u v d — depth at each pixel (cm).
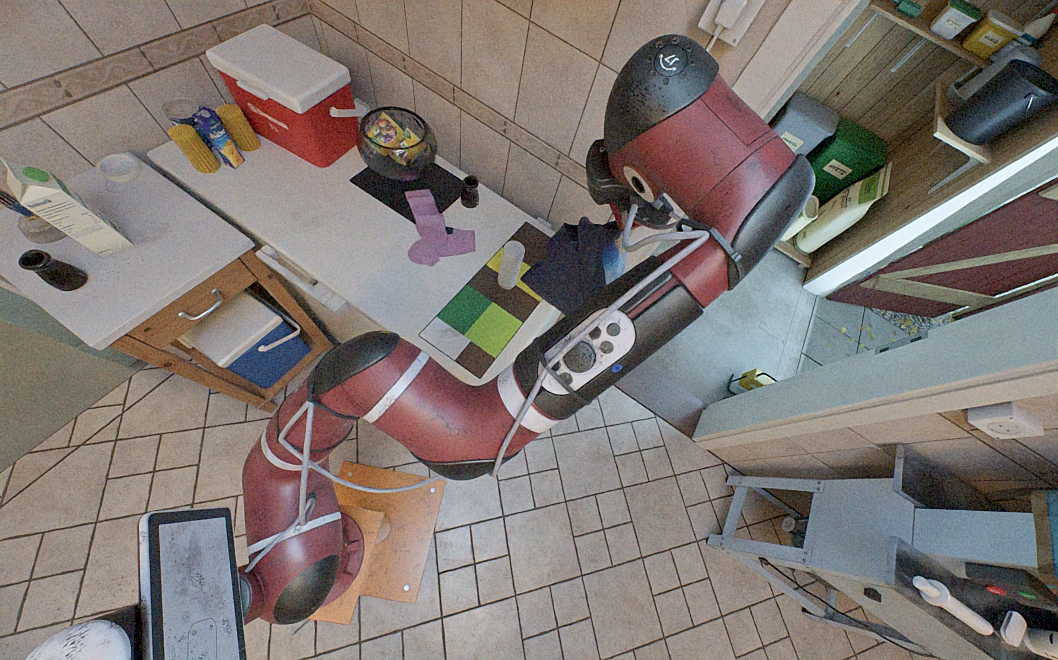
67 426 142.1
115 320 82.3
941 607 92.8
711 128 26.6
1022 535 83.9
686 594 159.8
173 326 94.2
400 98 125.8
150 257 89.8
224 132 97.2
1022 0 192.0
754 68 67.2
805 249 259.7
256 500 55.6
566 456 175.1
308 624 131.5
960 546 92.3
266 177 106.4
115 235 85.7
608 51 79.4
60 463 137.0
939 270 213.6
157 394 152.7
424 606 140.2
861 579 109.0
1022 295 241.3
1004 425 87.3
